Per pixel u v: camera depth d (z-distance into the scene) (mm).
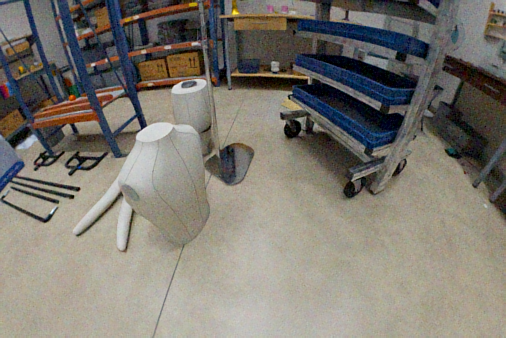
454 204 803
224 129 1383
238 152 1145
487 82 678
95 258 673
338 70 692
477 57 971
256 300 584
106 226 794
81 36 1701
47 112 1024
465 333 354
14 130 1487
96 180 1032
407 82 698
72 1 1653
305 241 738
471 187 888
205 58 687
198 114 929
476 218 710
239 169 1034
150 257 695
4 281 501
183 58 2025
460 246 618
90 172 1093
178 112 918
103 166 1131
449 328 393
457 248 615
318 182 972
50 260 636
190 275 649
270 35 2043
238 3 1804
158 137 495
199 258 698
